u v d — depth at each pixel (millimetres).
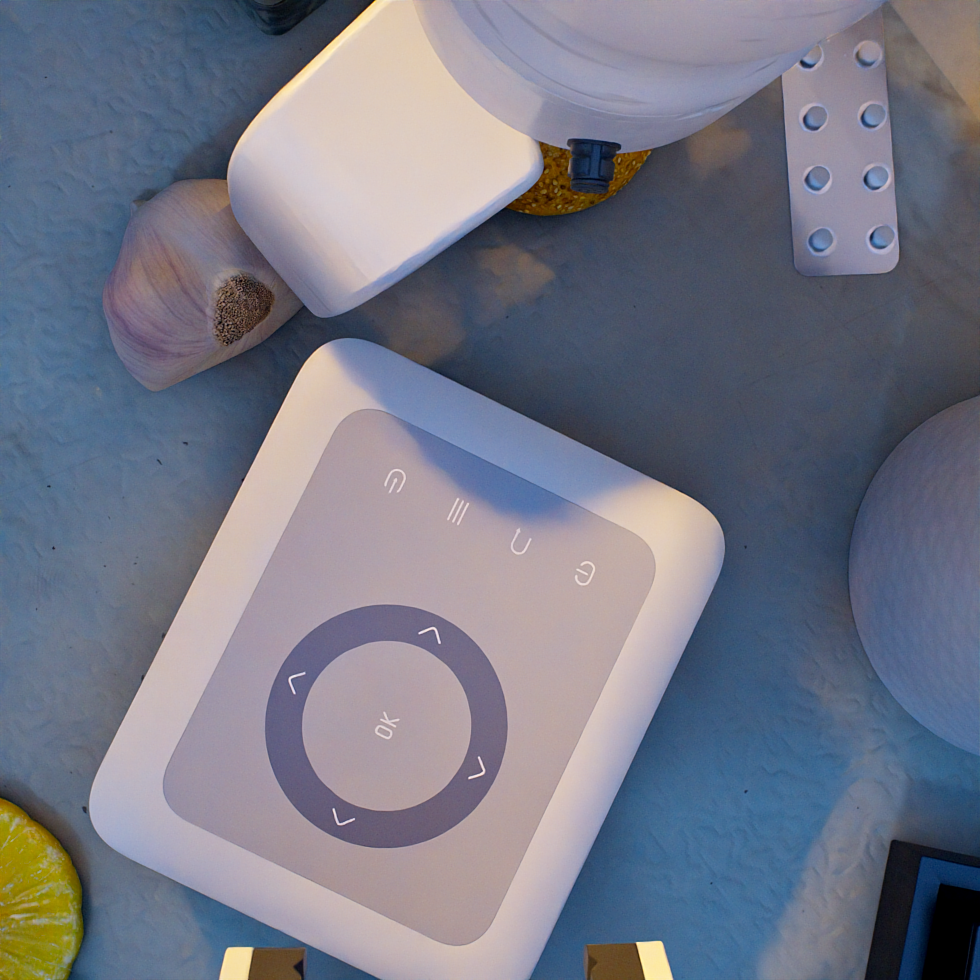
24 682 428
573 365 444
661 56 208
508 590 375
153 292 383
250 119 444
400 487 375
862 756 441
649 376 445
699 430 445
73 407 434
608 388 444
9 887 414
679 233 449
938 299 452
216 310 393
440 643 373
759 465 445
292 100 319
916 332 451
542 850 371
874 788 440
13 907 414
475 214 326
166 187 441
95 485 433
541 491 377
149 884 426
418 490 375
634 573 377
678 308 447
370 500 375
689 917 434
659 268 448
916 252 453
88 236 438
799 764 439
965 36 460
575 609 376
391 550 374
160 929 425
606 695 374
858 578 433
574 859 374
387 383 378
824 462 446
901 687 425
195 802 367
